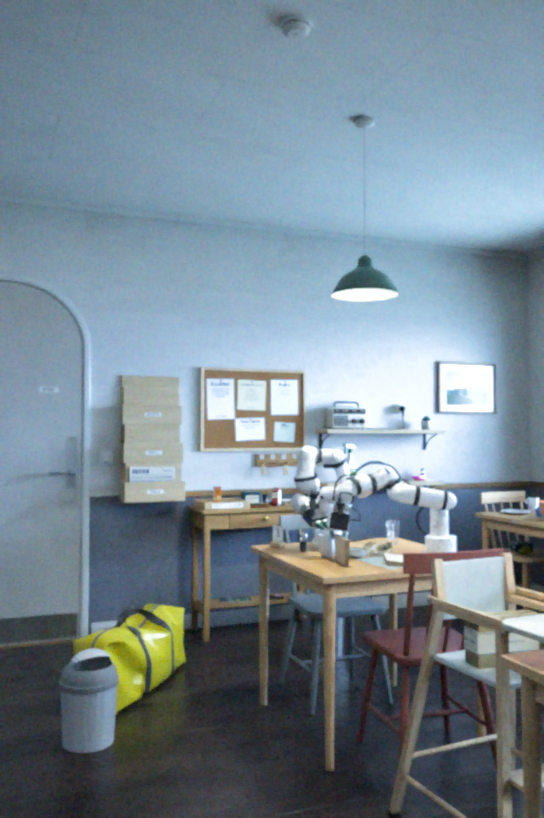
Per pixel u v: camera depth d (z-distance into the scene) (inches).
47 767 108.52
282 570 124.94
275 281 196.84
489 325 222.29
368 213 184.49
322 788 102.32
